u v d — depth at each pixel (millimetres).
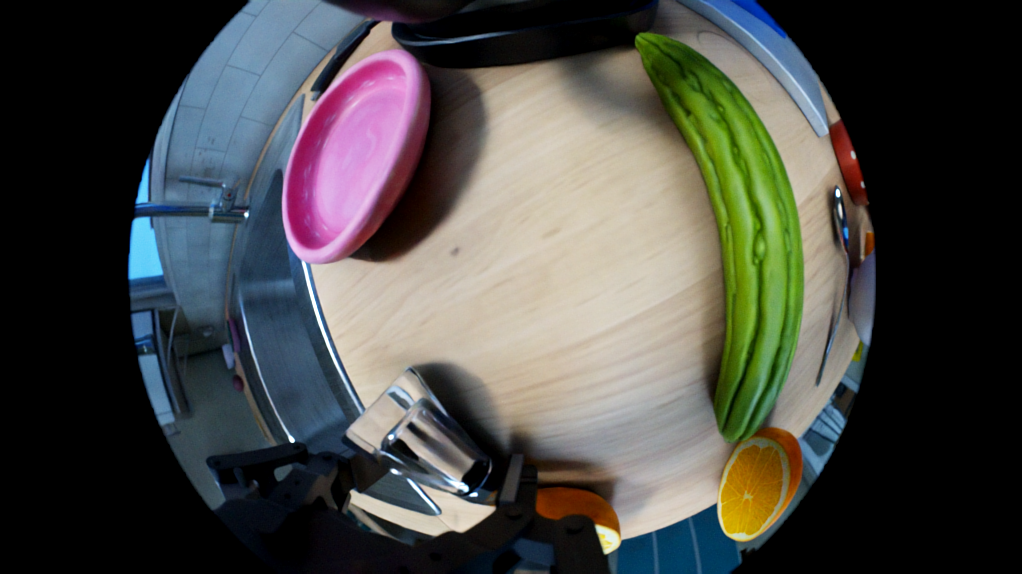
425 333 102
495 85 85
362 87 92
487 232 90
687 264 69
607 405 80
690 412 68
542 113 80
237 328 311
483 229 91
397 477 123
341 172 105
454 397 101
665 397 73
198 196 120
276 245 268
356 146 101
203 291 270
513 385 92
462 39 64
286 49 84
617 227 76
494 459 90
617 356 79
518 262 88
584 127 76
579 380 83
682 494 65
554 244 83
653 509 71
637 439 76
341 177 105
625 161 73
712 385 65
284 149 151
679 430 70
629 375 77
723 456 59
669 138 66
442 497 115
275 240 256
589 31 55
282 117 171
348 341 122
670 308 72
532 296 87
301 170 105
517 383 91
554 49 68
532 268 86
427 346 103
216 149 106
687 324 70
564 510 65
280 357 302
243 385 417
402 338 107
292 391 293
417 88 64
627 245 75
